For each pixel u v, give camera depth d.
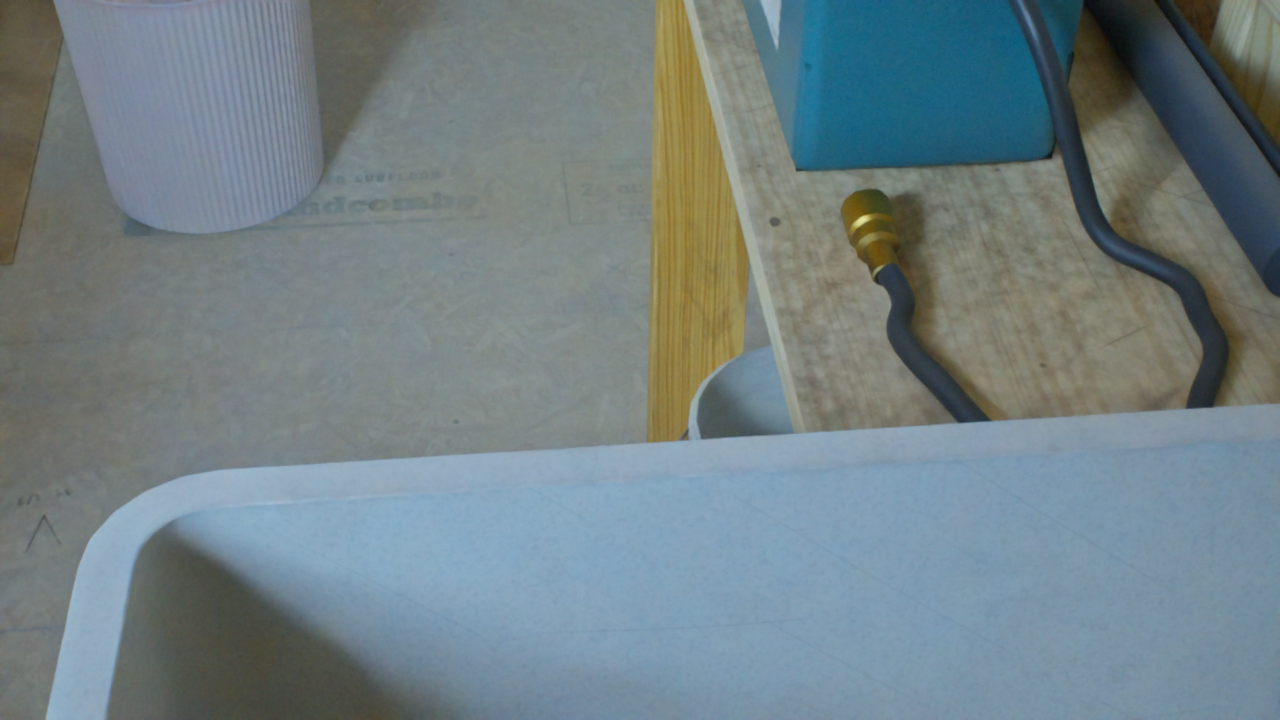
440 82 2.346
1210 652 0.642
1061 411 0.760
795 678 0.626
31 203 2.105
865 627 0.612
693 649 0.609
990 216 0.878
